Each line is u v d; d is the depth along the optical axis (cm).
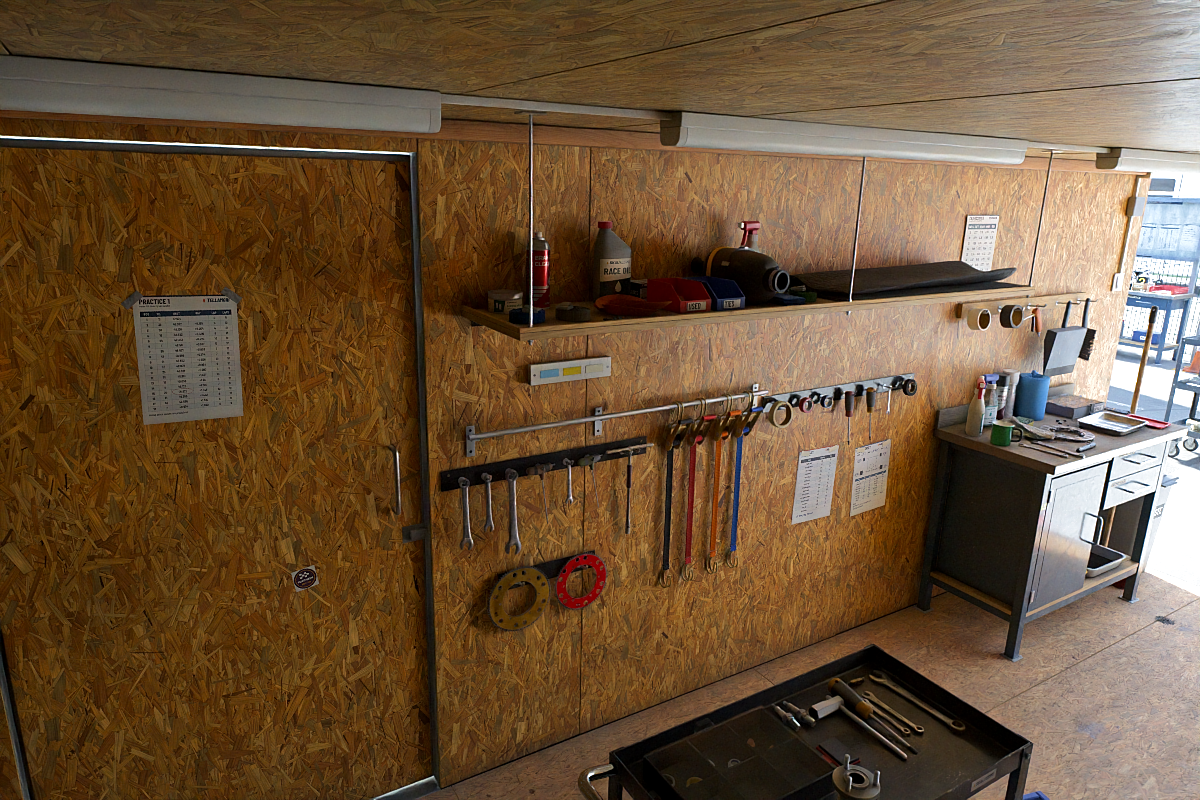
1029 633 336.2
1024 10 62.4
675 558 271.9
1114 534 385.6
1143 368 358.3
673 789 126.8
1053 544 311.3
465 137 193.9
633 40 79.9
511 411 224.3
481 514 227.1
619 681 271.9
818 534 309.3
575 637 256.9
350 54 93.9
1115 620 348.2
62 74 103.8
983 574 328.0
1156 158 253.3
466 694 239.3
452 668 234.4
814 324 280.2
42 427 168.8
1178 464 552.1
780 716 151.0
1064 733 274.6
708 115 158.9
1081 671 310.4
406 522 218.9
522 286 216.8
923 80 103.9
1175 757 264.3
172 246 173.5
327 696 218.8
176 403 181.3
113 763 193.0
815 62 91.1
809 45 80.2
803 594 313.3
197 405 183.7
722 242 249.7
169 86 110.3
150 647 191.1
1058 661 316.6
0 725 175.2
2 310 160.4
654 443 254.8
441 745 238.9
